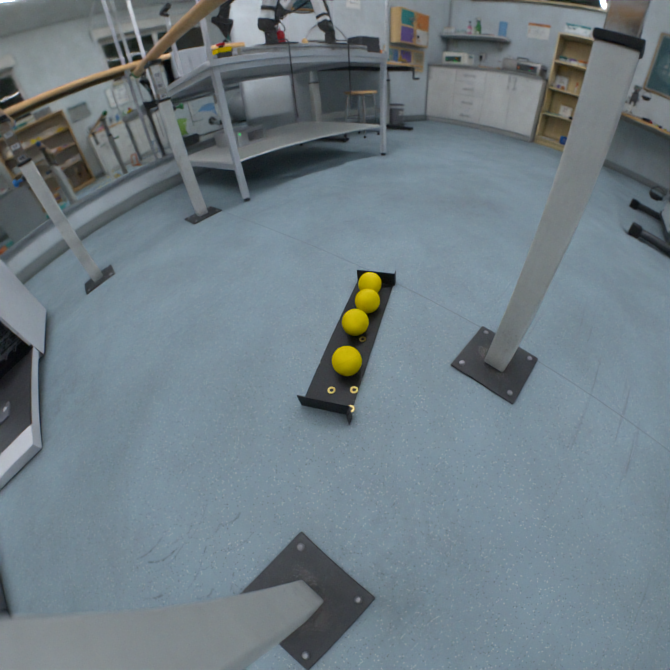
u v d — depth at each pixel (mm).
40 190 536
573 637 326
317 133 1443
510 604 374
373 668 322
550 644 325
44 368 654
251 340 698
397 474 511
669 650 269
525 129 2666
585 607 353
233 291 820
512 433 555
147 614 98
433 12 2020
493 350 607
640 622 316
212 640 122
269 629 187
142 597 348
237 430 555
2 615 221
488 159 1863
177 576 382
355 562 422
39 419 539
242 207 1240
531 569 405
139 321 761
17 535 347
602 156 240
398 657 333
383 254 919
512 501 477
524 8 1673
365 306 703
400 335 704
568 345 697
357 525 458
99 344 709
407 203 1192
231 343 693
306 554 423
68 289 947
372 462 524
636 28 112
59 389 604
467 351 670
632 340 720
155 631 92
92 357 677
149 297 833
